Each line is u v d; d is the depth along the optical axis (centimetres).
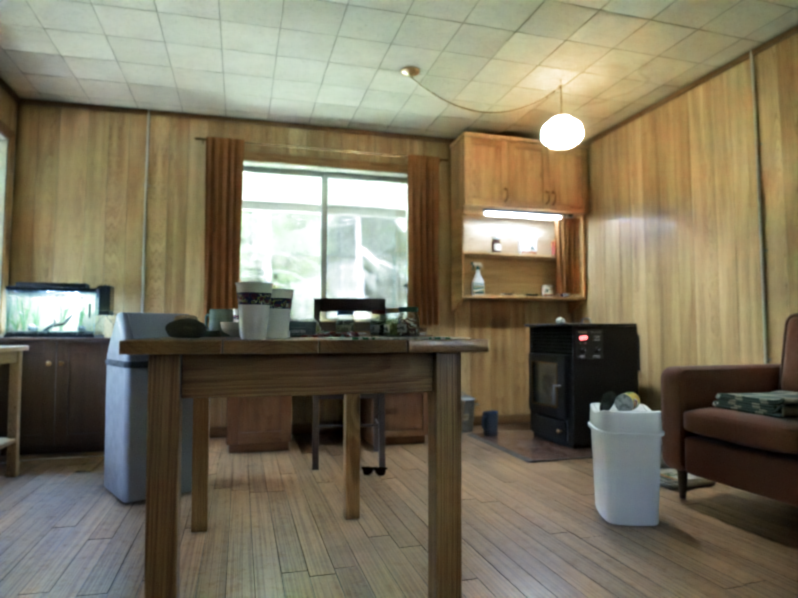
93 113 389.8
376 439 354.3
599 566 178.0
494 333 462.5
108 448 260.4
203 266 404.0
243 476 291.0
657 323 383.3
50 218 378.7
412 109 400.5
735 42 303.5
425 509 237.3
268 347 108.6
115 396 253.9
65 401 340.4
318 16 281.4
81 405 343.3
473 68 337.5
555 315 478.8
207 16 280.7
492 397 458.7
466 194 429.3
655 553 188.0
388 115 411.7
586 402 357.1
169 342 103.8
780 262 294.3
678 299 364.9
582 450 350.9
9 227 365.0
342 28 292.9
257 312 115.6
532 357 398.8
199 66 334.1
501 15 280.2
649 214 392.6
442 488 121.5
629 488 215.7
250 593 159.3
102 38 300.6
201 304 402.1
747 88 315.1
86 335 349.8
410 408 375.5
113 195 390.4
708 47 309.1
